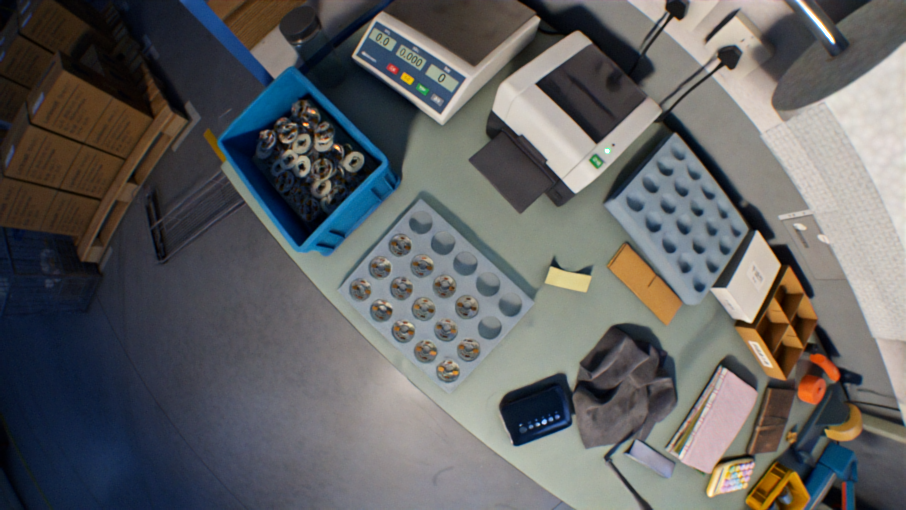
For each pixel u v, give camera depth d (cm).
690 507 53.2
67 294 112.5
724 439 51.9
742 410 52.5
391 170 53.5
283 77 47.9
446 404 54.9
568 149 42.6
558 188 51.0
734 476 51.7
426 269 56.3
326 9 80.5
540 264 57.2
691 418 53.6
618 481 53.9
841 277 45.3
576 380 55.4
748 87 40.7
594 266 57.4
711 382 54.6
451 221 57.5
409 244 56.6
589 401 52.0
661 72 54.7
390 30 52.8
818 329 60.5
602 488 53.8
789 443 54.5
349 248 56.8
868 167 16.8
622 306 56.9
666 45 48.4
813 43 23.5
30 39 76.3
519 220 57.8
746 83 40.5
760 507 47.1
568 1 56.7
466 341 55.4
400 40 53.0
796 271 58.1
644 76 59.2
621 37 55.2
